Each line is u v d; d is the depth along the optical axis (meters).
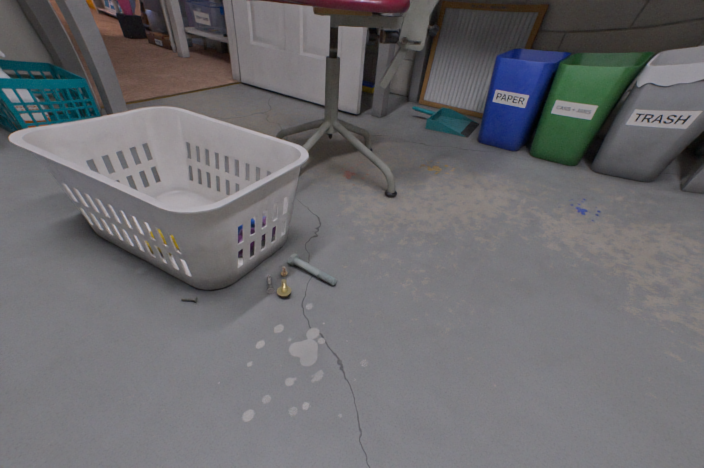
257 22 2.120
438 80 2.156
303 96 2.161
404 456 0.616
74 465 0.598
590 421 0.691
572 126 1.527
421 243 1.098
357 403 0.683
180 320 0.818
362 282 0.945
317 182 1.379
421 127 1.926
